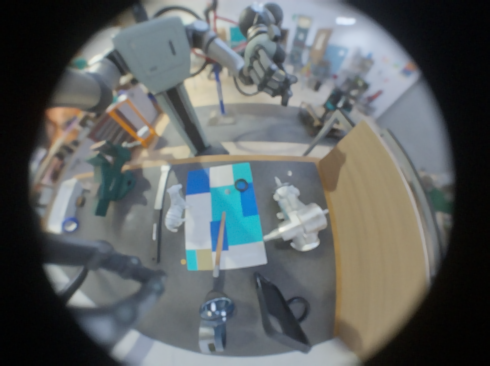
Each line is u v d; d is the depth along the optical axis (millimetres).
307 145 1429
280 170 303
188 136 808
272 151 1371
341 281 180
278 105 1869
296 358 93
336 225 240
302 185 284
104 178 207
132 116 1234
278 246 226
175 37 186
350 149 190
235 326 151
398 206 90
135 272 63
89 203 262
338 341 99
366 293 107
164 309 158
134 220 246
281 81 139
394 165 96
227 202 267
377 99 1765
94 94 75
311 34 2318
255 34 105
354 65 1971
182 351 108
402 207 83
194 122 743
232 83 2436
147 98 1443
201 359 98
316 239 181
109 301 135
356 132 165
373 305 82
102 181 202
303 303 167
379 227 121
